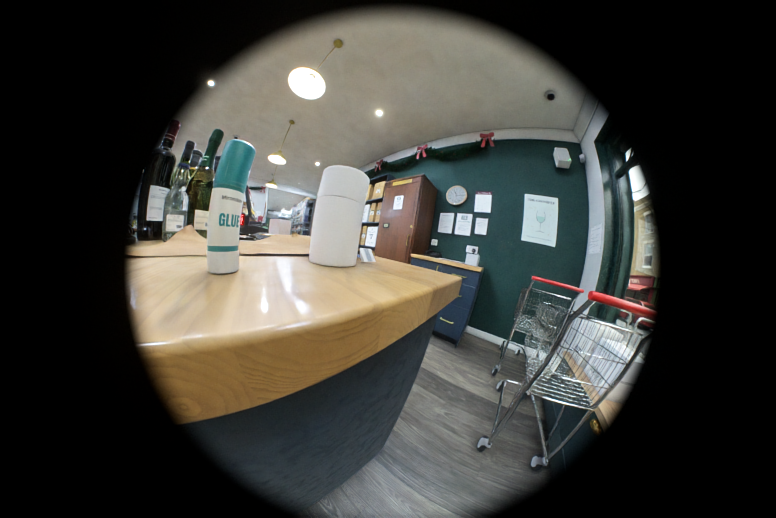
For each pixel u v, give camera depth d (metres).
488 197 1.430
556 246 0.958
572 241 0.823
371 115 1.353
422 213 1.701
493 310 1.456
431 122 1.358
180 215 0.091
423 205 1.679
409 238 1.703
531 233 1.144
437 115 1.207
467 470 0.236
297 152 2.200
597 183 0.428
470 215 1.608
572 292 0.831
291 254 0.180
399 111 1.247
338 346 0.057
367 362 0.110
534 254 1.138
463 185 1.635
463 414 0.575
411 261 1.669
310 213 5.804
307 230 5.693
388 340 0.090
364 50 0.408
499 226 1.391
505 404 0.585
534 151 0.930
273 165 2.584
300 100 0.925
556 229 0.940
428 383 0.850
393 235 1.864
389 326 0.086
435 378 0.901
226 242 0.057
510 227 1.304
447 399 0.703
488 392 0.723
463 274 1.275
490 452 0.297
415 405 0.660
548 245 1.022
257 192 3.423
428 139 1.738
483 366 1.020
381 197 2.147
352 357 0.066
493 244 1.455
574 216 0.773
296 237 0.324
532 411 0.456
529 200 1.111
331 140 1.930
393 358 0.148
